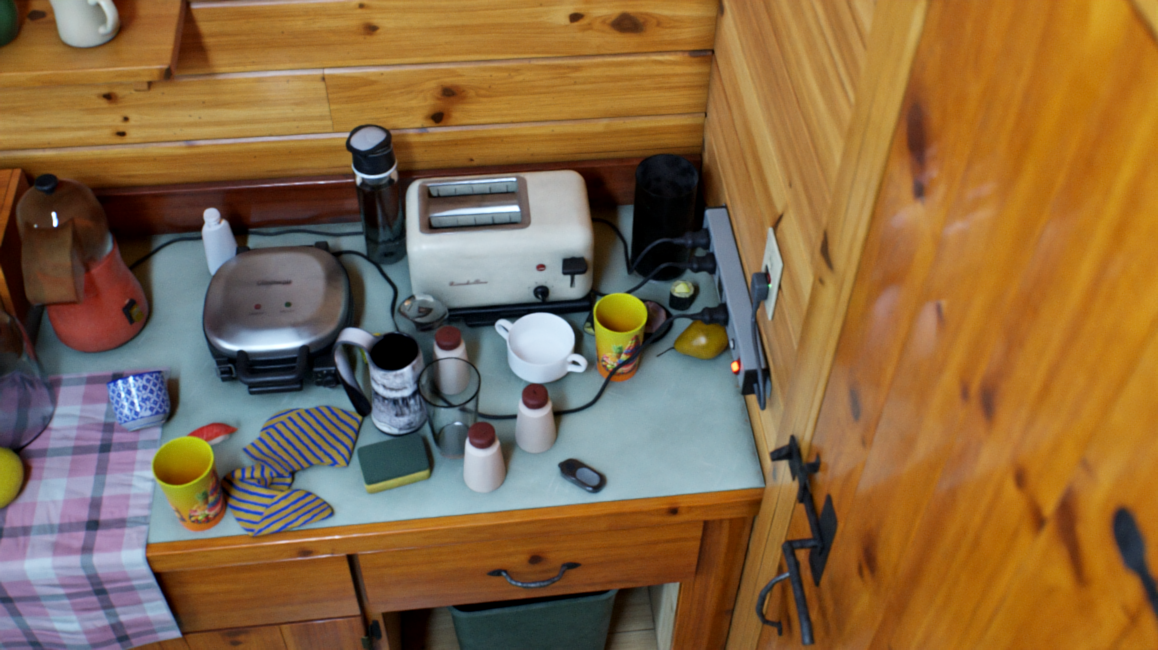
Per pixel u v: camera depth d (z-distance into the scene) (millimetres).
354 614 1931
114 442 1821
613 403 1907
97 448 1813
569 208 1916
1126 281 733
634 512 1788
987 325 938
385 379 1748
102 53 1673
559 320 1942
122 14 1731
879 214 1169
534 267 1913
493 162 2101
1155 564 723
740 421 1895
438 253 1866
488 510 1773
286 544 1729
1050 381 841
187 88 1906
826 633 1466
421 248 1861
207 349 1943
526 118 2039
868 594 1289
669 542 1894
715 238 1910
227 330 1843
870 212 1196
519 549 1851
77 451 1808
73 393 1875
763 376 1750
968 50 937
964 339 985
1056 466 841
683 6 1913
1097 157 757
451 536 1771
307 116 1976
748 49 1741
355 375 1922
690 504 1794
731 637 2075
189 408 1868
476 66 1947
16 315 1863
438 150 2065
